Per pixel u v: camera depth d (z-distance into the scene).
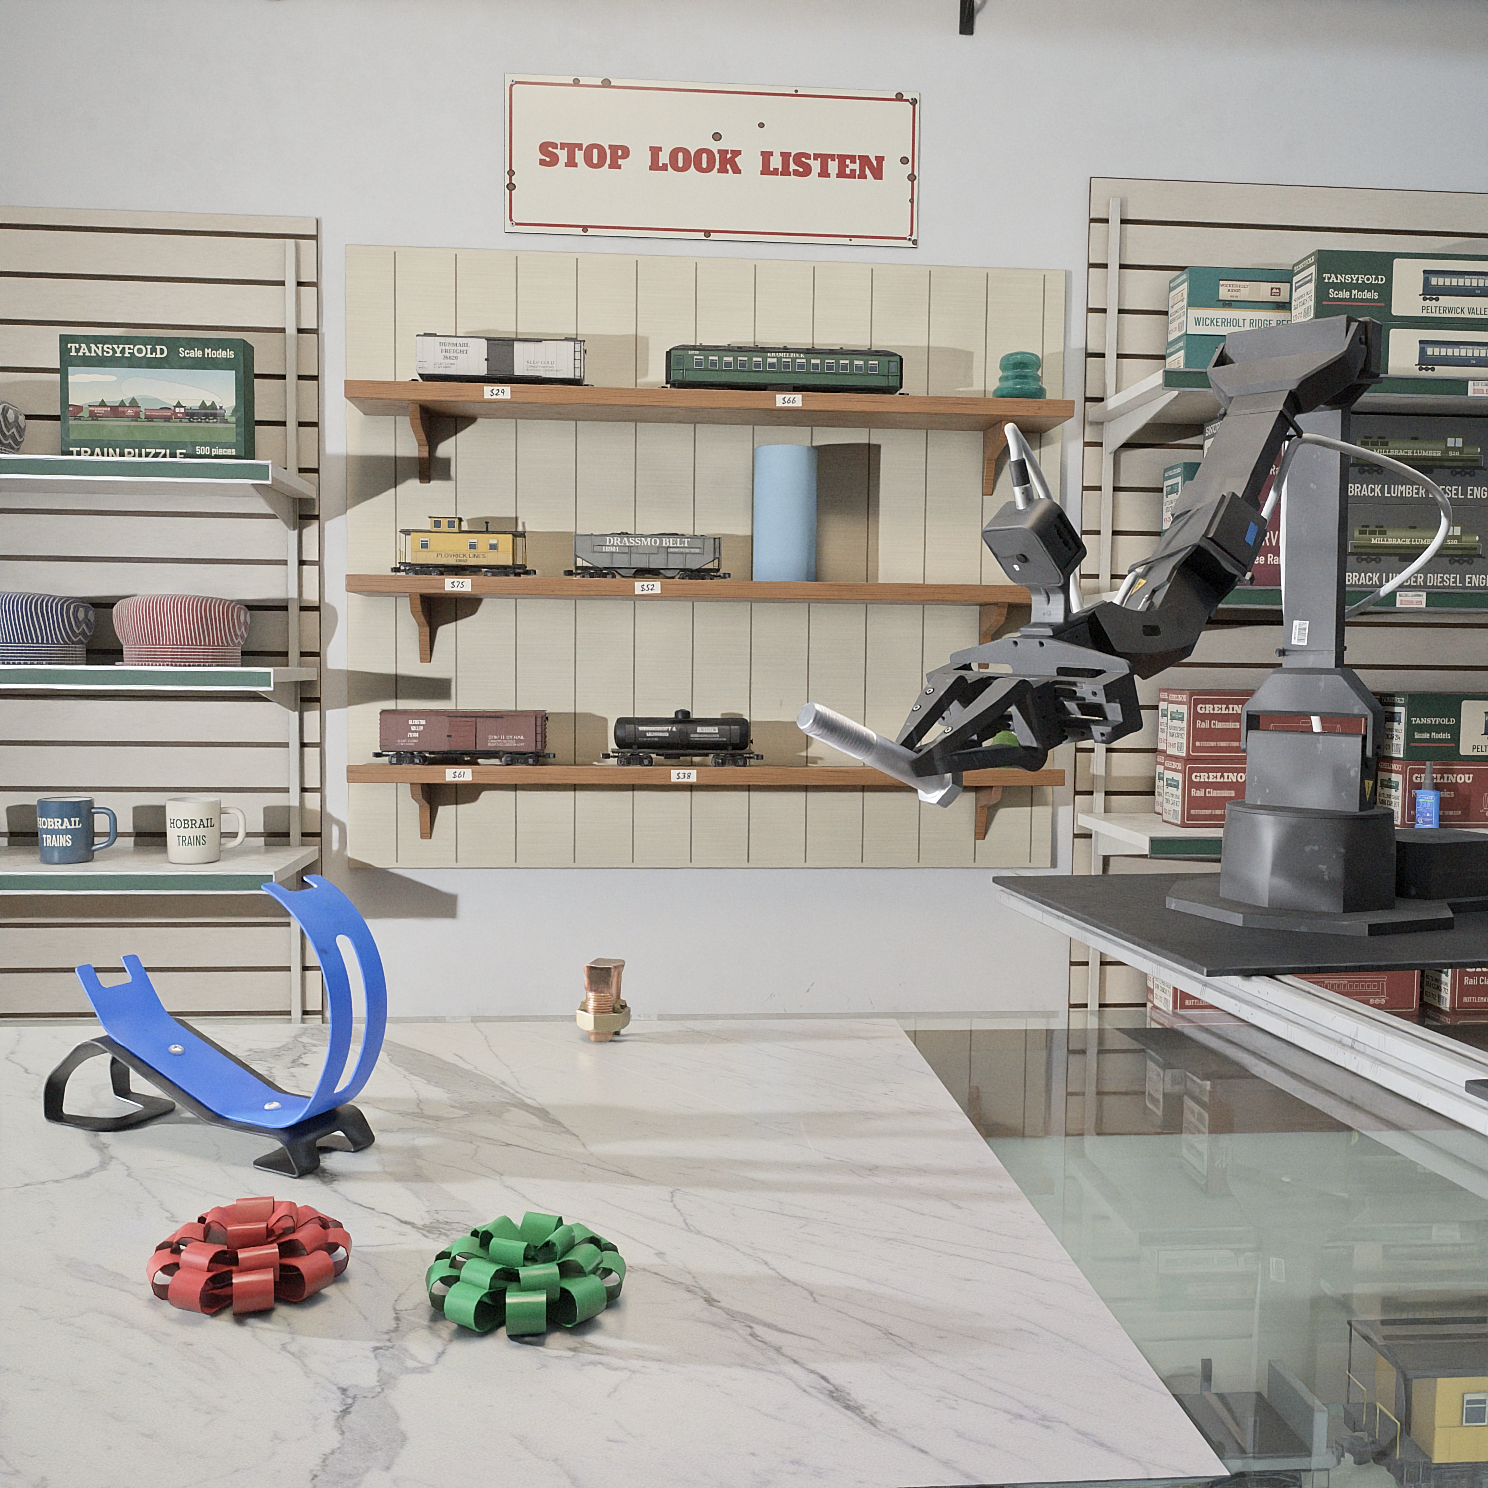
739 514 2.366
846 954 2.441
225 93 2.267
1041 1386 0.434
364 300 2.294
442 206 2.306
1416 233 2.438
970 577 2.405
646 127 2.321
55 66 2.244
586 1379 0.435
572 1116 0.686
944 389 2.382
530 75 2.301
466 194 2.308
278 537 2.304
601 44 2.311
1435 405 2.212
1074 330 2.406
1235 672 2.453
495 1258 0.474
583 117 2.312
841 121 2.347
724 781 2.231
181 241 2.263
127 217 2.254
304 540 2.308
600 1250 0.497
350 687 2.331
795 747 2.399
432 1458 0.391
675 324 2.338
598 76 2.314
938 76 2.360
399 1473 0.383
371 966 0.619
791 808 2.405
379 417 2.307
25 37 2.237
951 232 2.378
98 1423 0.407
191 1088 0.637
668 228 2.335
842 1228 0.553
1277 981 0.868
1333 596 1.061
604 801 2.377
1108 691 0.757
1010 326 2.384
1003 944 2.463
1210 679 2.450
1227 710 2.216
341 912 0.621
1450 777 2.256
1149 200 2.388
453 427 2.318
